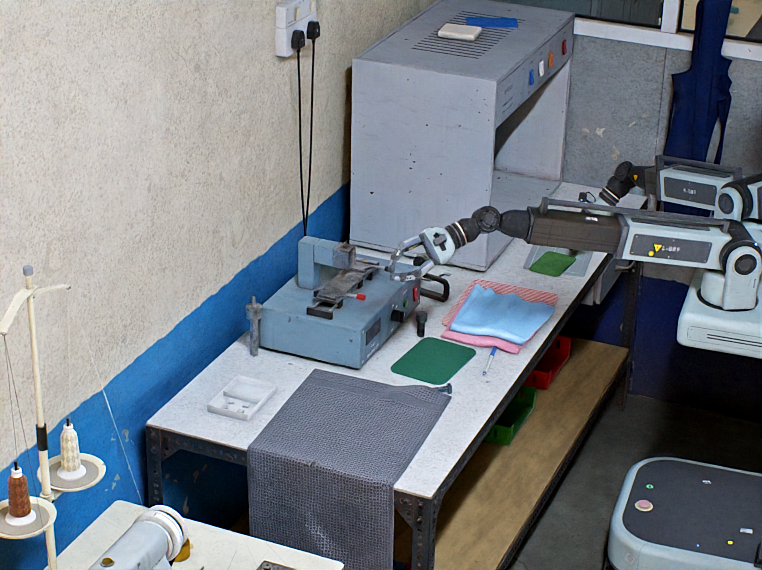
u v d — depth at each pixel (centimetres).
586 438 509.7
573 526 465.4
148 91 346.8
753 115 479.2
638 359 528.8
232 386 381.8
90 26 320.2
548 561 449.6
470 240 364.0
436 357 397.8
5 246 307.6
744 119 480.8
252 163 402.1
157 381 377.4
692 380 523.8
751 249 368.3
